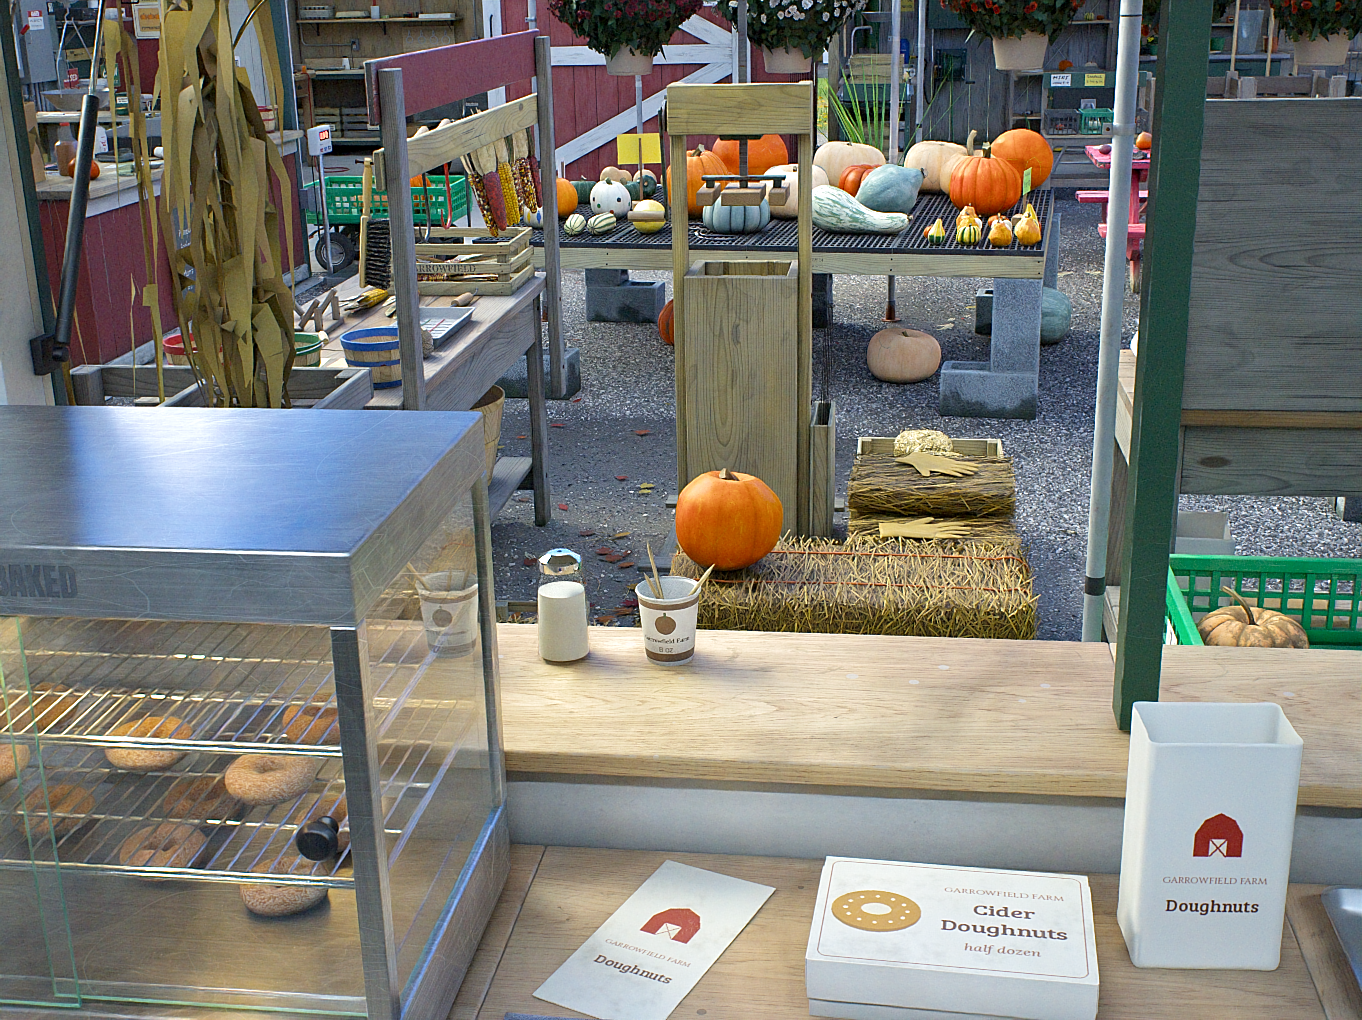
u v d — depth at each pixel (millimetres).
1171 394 1615
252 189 3164
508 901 1690
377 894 1282
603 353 8033
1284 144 3433
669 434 6639
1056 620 4692
